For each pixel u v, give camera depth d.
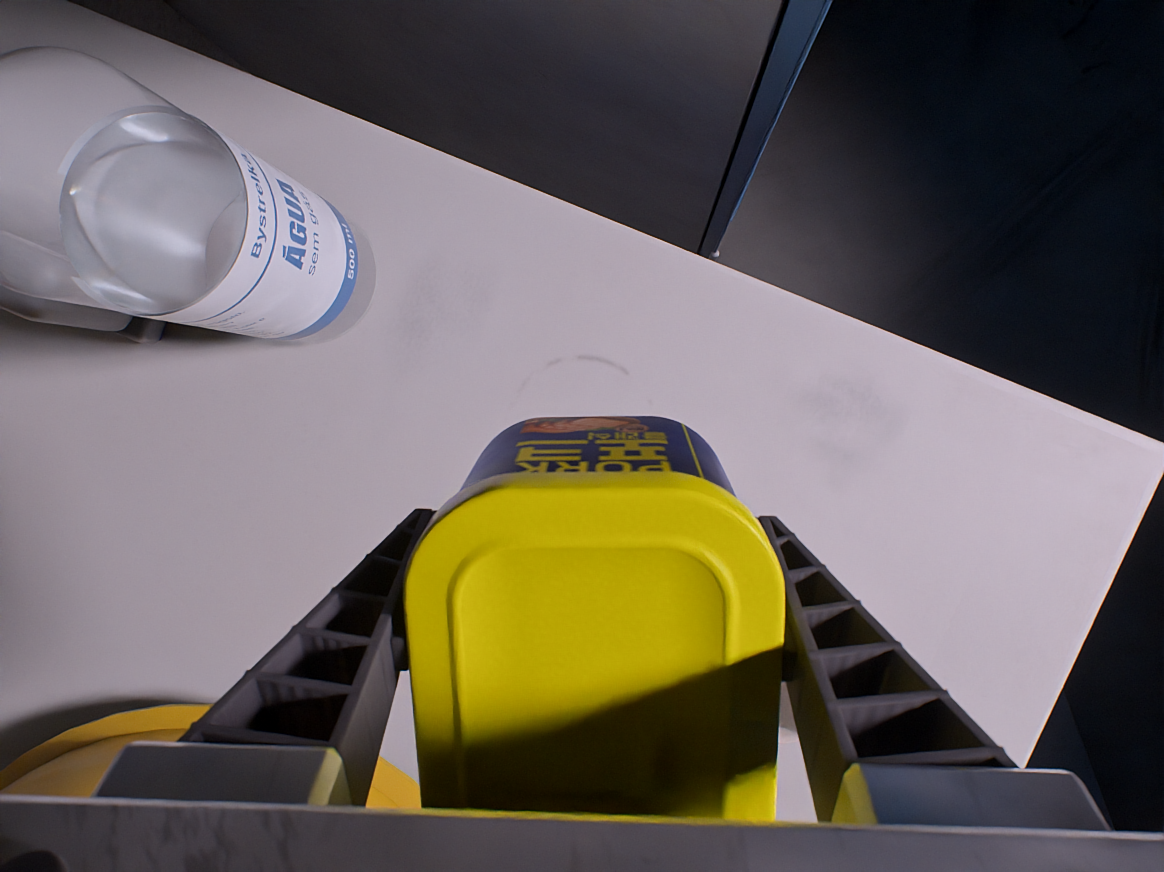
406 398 0.355
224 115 0.361
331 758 0.087
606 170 0.583
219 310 0.252
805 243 1.053
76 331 0.370
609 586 0.107
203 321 0.259
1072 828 0.079
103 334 0.369
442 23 0.429
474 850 0.062
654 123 0.445
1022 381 1.029
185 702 0.368
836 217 1.048
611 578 0.107
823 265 1.051
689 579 0.106
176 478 0.367
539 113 0.515
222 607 0.366
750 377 0.340
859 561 0.337
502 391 0.351
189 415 0.366
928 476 0.334
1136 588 1.020
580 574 0.107
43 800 0.066
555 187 0.709
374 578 0.127
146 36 0.365
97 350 0.369
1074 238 1.019
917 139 1.036
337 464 0.359
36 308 0.293
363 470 0.358
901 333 1.043
